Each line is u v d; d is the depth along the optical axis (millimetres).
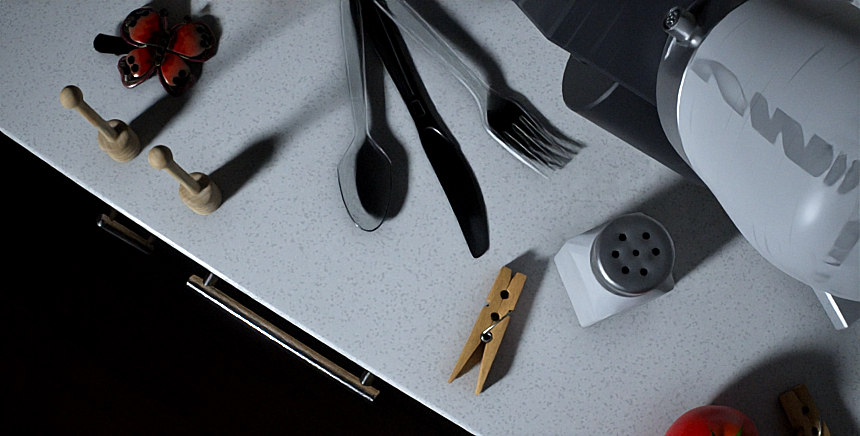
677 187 609
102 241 1505
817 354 592
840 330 595
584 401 586
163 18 614
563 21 342
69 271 1496
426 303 595
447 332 592
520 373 588
